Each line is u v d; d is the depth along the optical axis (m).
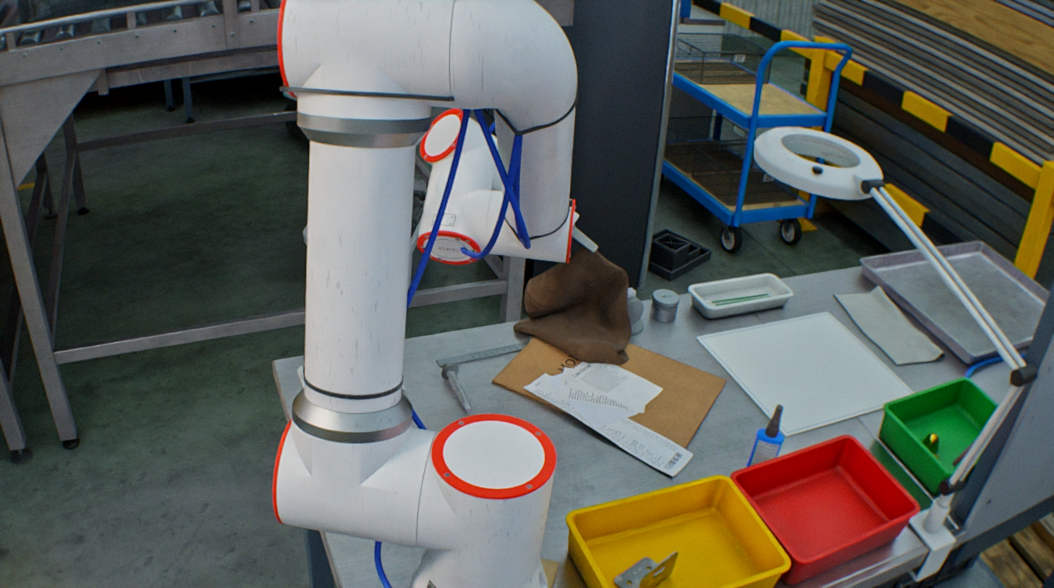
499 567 0.811
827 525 0.989
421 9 0.643
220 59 2.058
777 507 1.023
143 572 2.089
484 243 1.047
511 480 0.772
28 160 1.980
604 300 1.364
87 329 3.000
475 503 0.765
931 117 2.608
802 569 0.894
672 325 1.375
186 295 3.171
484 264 3.316
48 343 2.259
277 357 2.839
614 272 1.320
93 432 2.537
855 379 1.237
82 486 2.343
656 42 2.513
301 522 0.841
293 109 4.333
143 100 5.103
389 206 0.728
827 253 3.405
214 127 3.739
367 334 0.764
